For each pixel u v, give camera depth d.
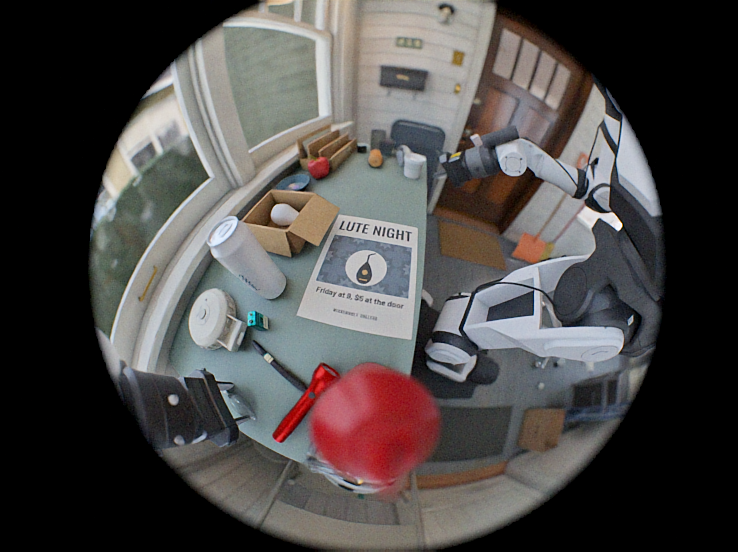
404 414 0.062
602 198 0.123
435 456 0.539
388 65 0.547
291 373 0.213
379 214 0.432
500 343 0.273
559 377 0.727
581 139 0.416
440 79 0.609
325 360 0.238
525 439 0.460
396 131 0.998
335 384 0.080
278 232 0.284
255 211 0.325
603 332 0.072
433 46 0.410
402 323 0.282
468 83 0.560
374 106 0.875
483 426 0.625
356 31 0.361
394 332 0.272
